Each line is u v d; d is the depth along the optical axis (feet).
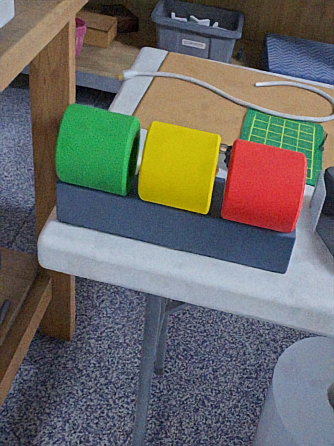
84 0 2.993
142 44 8.357
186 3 8.147
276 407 3.260
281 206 1.692
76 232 1.963
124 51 8.053
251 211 1.722
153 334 2.806
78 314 4.954
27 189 6.294
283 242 1.850
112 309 5.053
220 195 1.960
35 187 3.885
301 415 3.226
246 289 1.874
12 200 6.102
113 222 1.942
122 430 4.134
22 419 4.097
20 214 5.933
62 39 3.254
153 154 1.709
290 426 3.160
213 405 4.405
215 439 4.176
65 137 1.732
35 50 2.389
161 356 4.314
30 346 4.616
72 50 3.340
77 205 1.931
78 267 1.955
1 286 4.090
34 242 5.618
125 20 8.522
